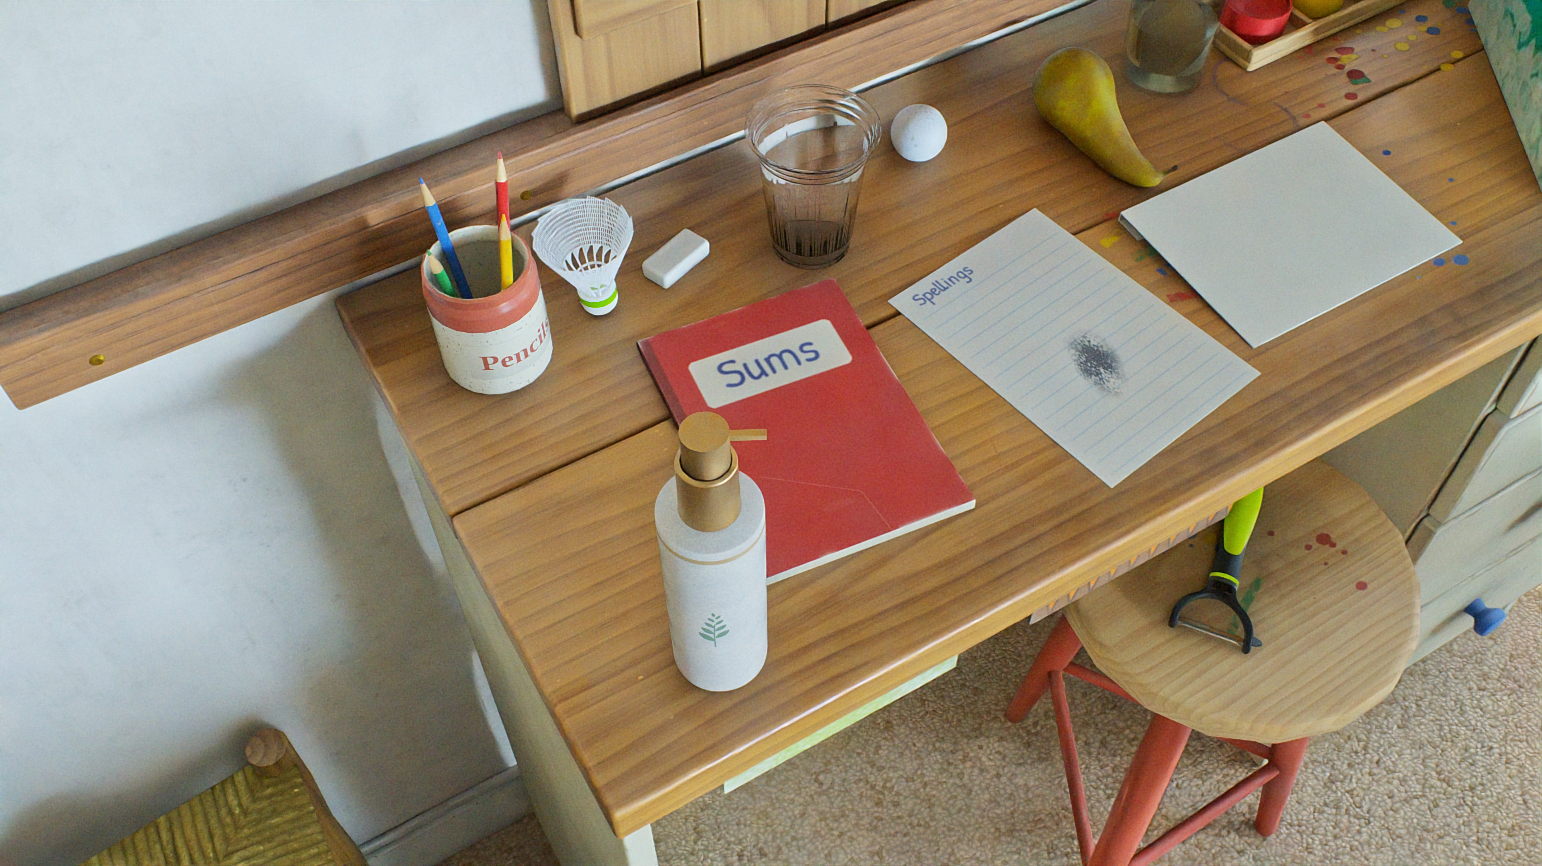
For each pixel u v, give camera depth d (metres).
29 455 0.953
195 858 1.208
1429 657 1.813
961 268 1.001
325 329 1.012
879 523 0.857
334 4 0.838
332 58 0.863
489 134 0.961
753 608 0.741
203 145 0.858
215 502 1.075
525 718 1.159
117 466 1.000
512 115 0.965
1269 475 0.912
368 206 0.900
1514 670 1.801
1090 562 0.854
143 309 0.857
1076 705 1.776
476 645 1.337
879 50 1.035
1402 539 1.216
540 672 0.806
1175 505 0.873
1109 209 1.039
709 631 0.742
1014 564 0.848
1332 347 0.953
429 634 1.347
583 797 0.976
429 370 0.948
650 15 0.916
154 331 0.873
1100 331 0.963
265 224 0.908
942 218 1.034
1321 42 1.160
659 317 0.976
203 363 0.975
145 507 1.041
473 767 1.573
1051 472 0.890
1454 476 1.233
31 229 0.838
